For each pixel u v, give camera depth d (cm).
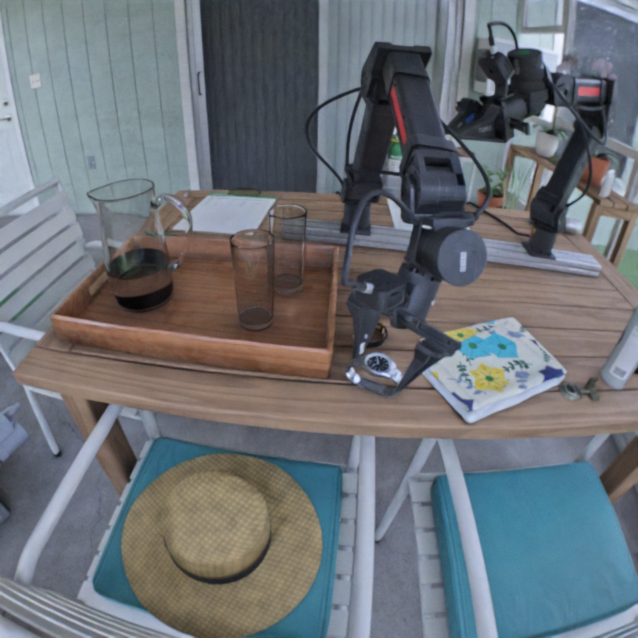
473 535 41.9
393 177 227.5
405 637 71.1
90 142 276.4
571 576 43.5
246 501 52.6
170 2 211.8
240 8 226.1
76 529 97.7
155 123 262.0
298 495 64.1
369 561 41.0
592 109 54.3
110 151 278.8
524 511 56.4
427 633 45.8
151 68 239.2
